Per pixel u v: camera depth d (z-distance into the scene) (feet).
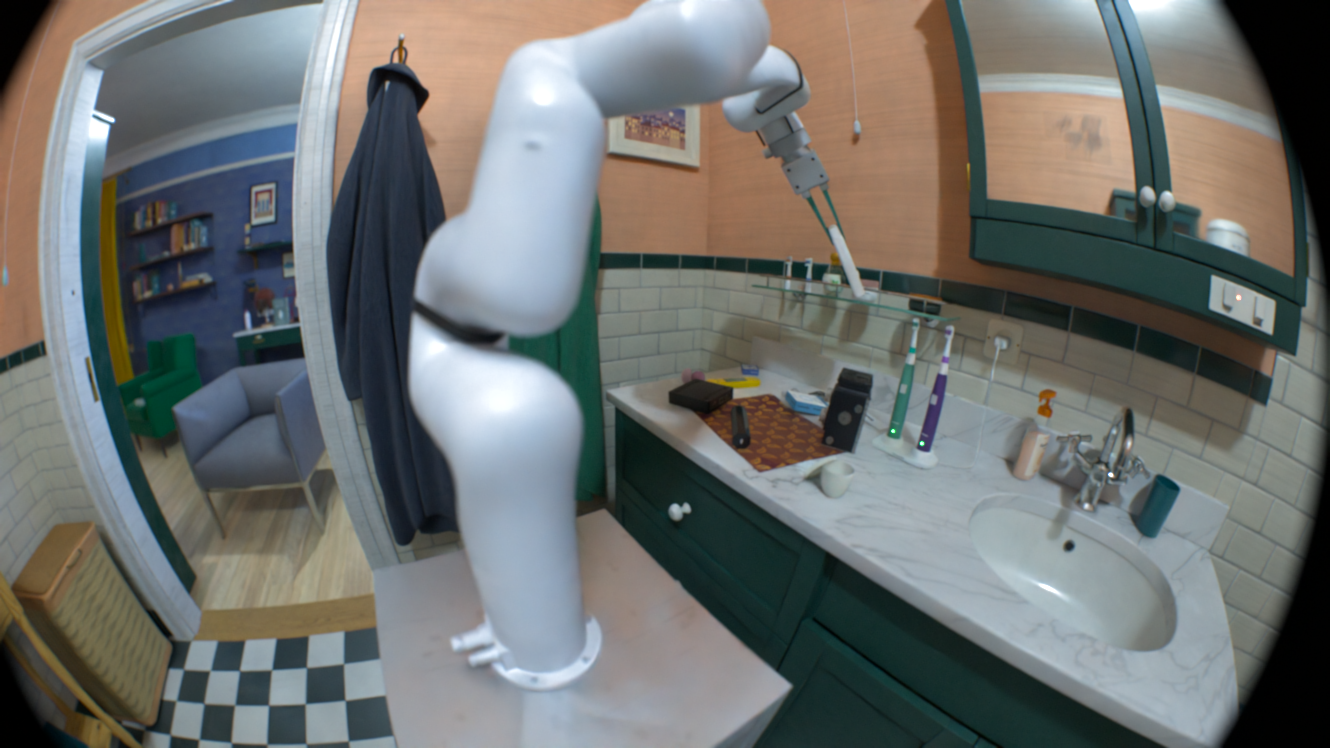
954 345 2.162
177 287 6.309
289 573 3.590
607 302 3.892
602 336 3.963
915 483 1.712
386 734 2.061
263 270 8.081
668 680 1.005
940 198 2.062
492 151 0.674
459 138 2.756
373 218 2.174
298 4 1.625
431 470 2.932
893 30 1.864
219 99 4.525
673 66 0.677
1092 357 1.272
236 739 1.171
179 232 5.641
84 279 1.153
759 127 1.684
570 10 2.776
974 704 0.792
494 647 0.983
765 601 1.862
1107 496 1.117
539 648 0.937
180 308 6.525
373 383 2.473
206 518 3.894
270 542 4.004
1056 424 1.520
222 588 2.822
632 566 1.541
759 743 1.890
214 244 6.845
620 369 4.178
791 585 1.659
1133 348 0.999
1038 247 1.250
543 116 0.647
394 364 2.538
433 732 0.722
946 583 1.032
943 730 0.833
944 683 0.943
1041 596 1.194
